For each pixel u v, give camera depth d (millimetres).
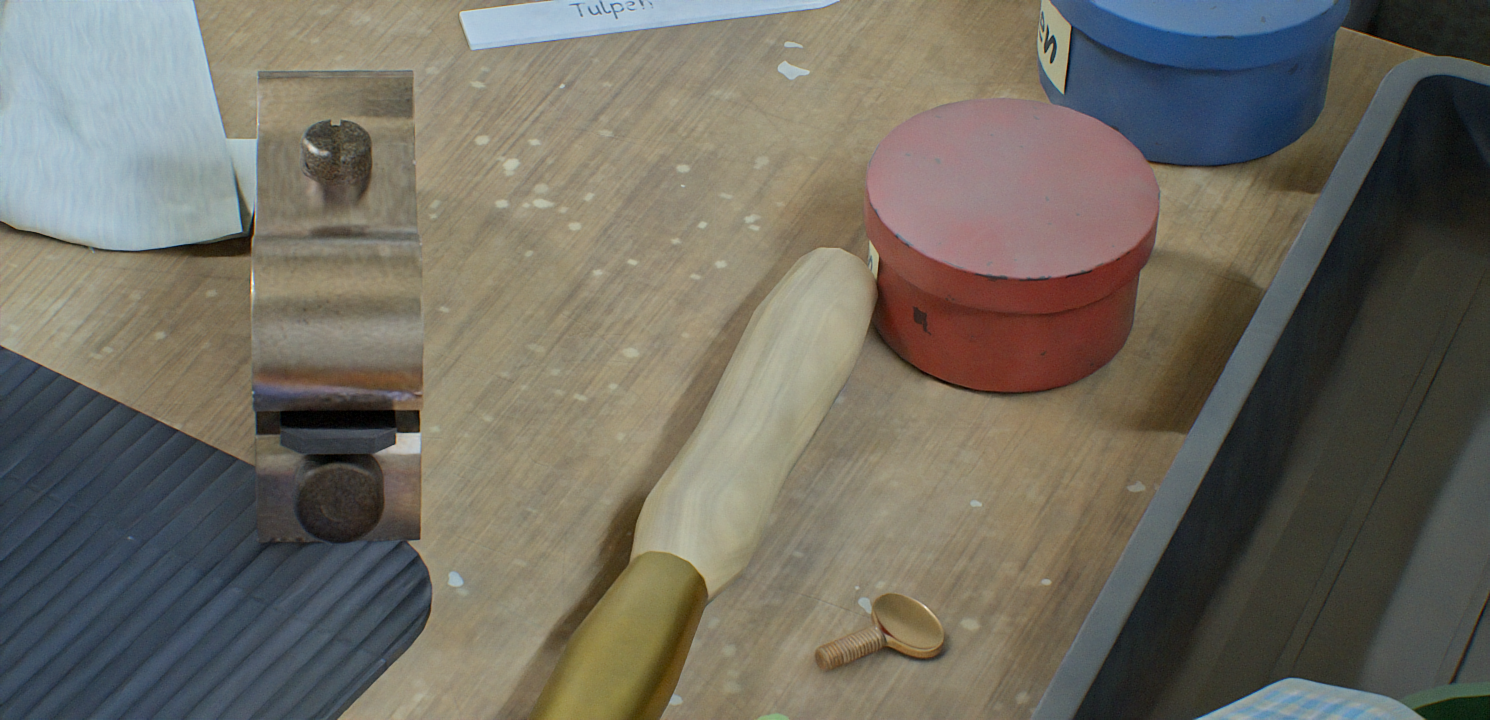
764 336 965
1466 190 1034
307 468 899
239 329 999
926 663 918
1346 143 1077
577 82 1084
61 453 955
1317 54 1058
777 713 904
